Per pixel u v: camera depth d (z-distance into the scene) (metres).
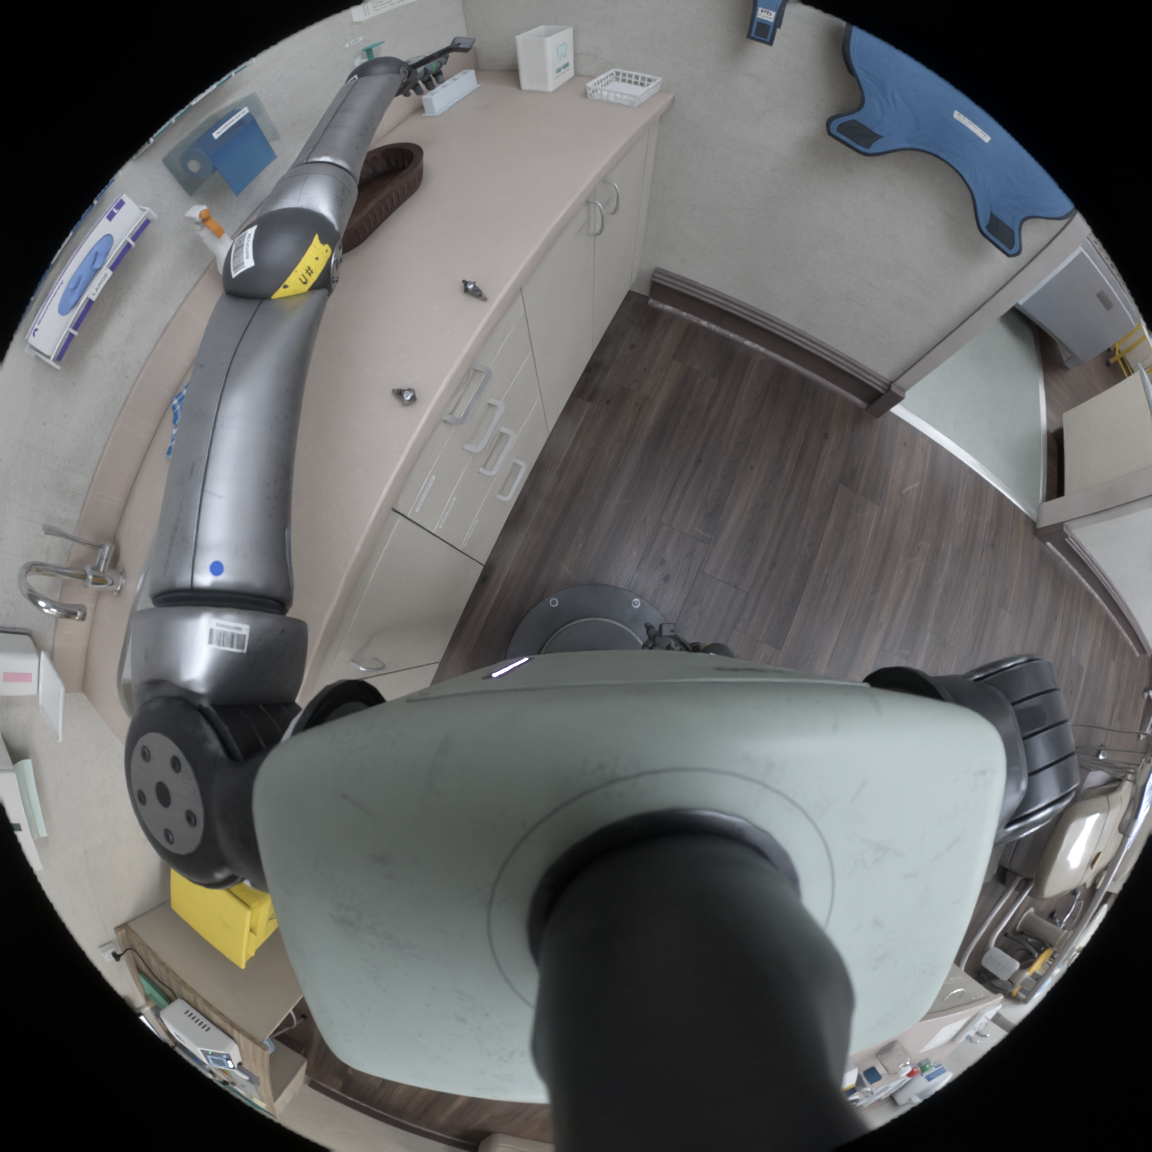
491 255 0.622
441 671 1.433
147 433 0.585
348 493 0.586
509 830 0.113
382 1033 0.104
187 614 0.170
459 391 0.708
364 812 0.114
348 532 0.581
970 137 0.306
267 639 0.201
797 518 1.471
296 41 0.196
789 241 1.023
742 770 0.114
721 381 1.519
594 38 0.549
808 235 0.968
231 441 0.199
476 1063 0.103
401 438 0.593
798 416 1.506
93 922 0.439
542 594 1.454
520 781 0.114
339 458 0.591
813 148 0.685
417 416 0.595
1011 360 1.546
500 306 0.628
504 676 0.201
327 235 0.237
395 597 0.831
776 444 1.496
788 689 0.136
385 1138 0.909
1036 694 0.166
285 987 0.912
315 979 0.107
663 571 1.457
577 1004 0.058
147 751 0.152
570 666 0.227
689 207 1.065
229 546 0.195
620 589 1.406
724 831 0.111
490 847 0.113
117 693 0.560
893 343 1.168
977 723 0.120
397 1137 0.972
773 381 1.520
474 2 0.401
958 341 0.973
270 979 0.905
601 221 0.786
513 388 0.926
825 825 0.112
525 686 0.157
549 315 0.903
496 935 0.110
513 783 0.114
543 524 1.474
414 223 0.634
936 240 0.729
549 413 1.275
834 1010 0.051
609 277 1.156
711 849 0.098
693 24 0.426
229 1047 0.513
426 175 0.649
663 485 1.484
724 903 0.074
